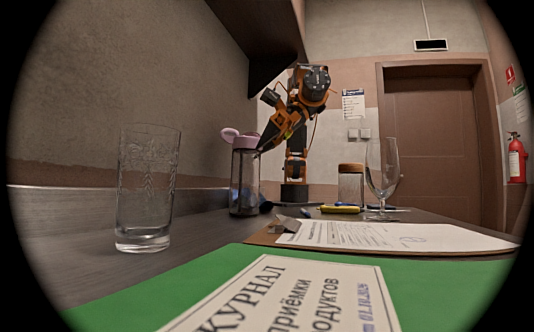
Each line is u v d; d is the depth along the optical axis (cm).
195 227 36.9
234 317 10.3
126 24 35.4
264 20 64.9
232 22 66.0
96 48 30.6
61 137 26.4
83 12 27.7
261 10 60.8
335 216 55.6
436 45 201.9
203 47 58.2
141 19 38.4
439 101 220.7
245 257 19.7
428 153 218.5
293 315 10.7
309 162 226.2
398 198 221.5
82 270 15.9
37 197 21.8
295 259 19.6
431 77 224.5
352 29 230.2
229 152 72.3
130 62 36.8
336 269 17.2
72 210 26.0
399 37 215.4
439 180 212.5
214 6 59.3
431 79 225.3
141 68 39.2
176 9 47.4
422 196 215.4
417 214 60.2
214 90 63.7
